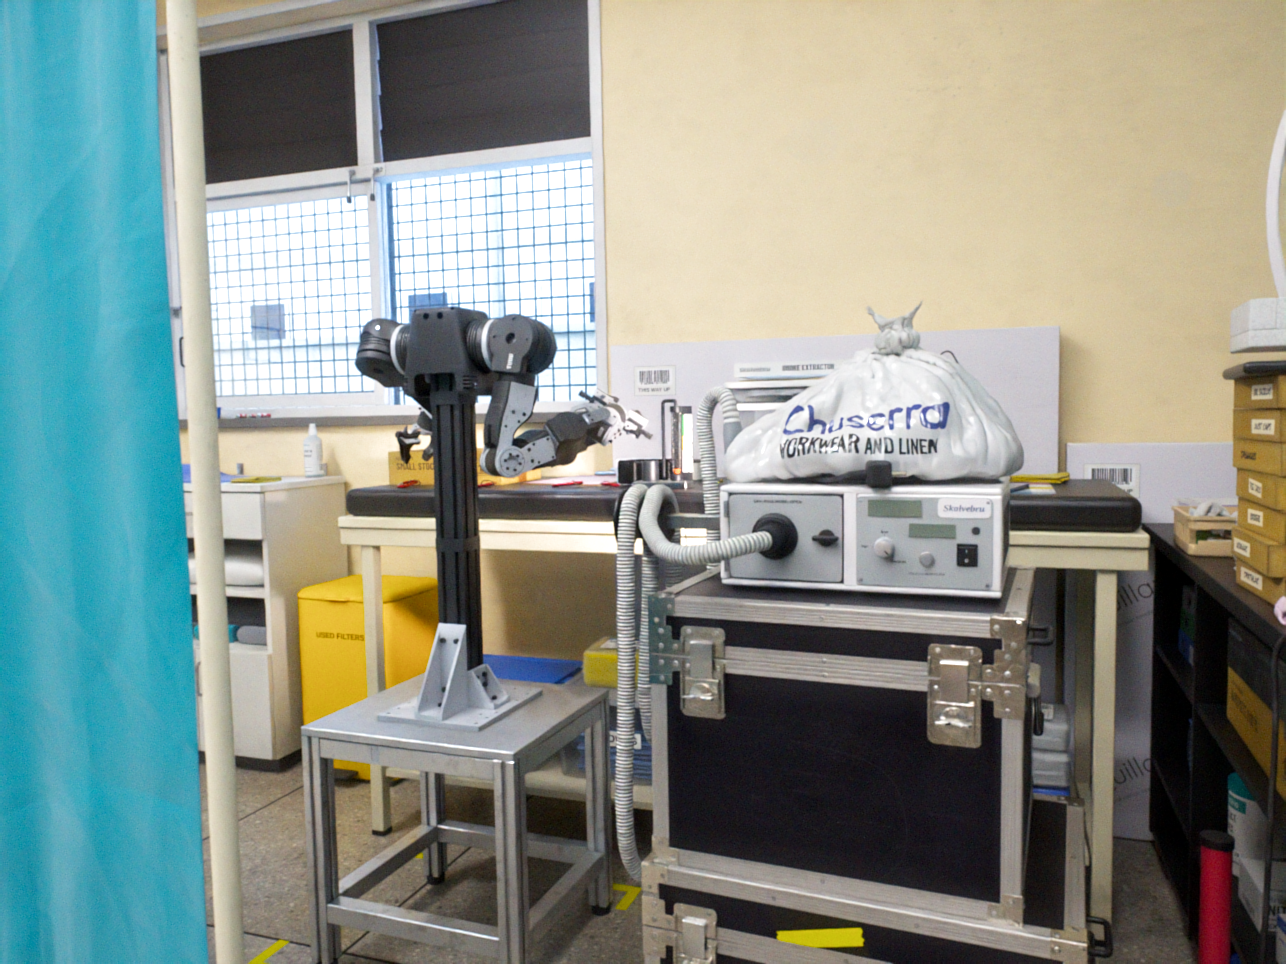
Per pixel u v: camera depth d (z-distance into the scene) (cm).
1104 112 231.5
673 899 127.3
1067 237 236.2
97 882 90.6
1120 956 182.3
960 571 119.3
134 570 85.6
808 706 119.2
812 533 126.0
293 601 288.4
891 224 250.0
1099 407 236.7
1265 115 220.5
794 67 255.3
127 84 81.5
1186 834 182.8
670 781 127.3
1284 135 164.2
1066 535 180.3
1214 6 222.3
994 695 110.2
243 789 273.3
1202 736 174.2
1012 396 234.6
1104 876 184.4
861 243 252.9
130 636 86.7
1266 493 127.5
